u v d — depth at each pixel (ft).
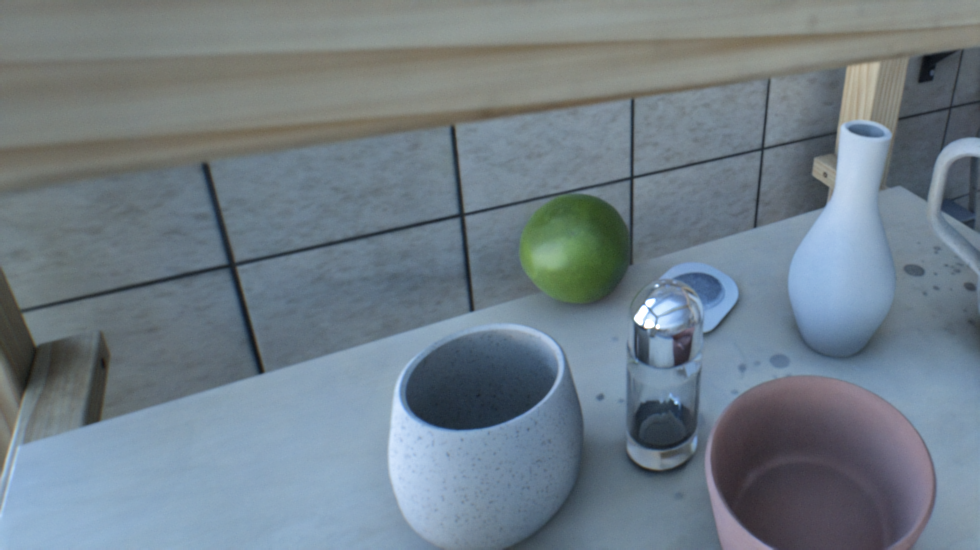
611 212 1.497
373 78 0.181
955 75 2.966
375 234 1.781
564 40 0.208
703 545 1.064
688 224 2.395
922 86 2.862
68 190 1.383
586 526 1.073
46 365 1.307
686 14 0.229
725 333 1.506
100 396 1.314
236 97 0.165
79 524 0.997
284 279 1.687
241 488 1.072
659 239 2.344
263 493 1.068
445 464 0.900
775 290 1.662
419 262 1.873
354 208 1.720
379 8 0.176
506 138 1.883
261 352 1.722
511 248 2.023
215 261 1.584
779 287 1.674
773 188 2.574
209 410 1.195
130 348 1.552
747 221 2.561
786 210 2.664
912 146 2.981
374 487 1.096
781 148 2.518
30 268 1.394
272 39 0.165
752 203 2.540
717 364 1.418
